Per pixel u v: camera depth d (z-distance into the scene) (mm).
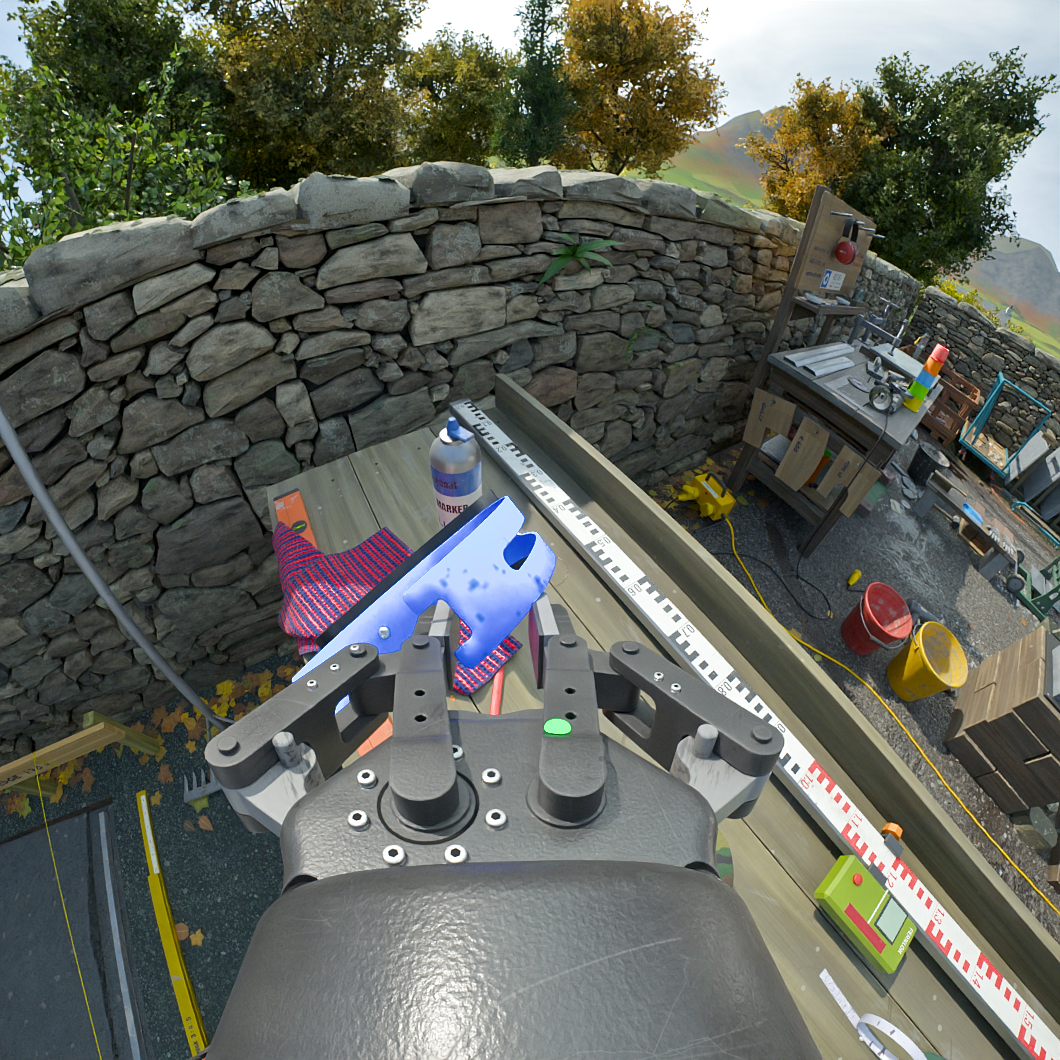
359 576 621
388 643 228
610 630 593
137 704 1002
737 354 1788
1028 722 744
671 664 107
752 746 73
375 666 107
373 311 829
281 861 828
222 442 800
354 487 768
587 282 1102
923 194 11501
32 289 355
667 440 1901
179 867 725
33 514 531
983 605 1561
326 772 86
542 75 11223
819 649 1421
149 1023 400
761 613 515
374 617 227
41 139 728
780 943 280
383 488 770
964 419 2622
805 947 270
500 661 540
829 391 1316
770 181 18808
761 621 511
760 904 319
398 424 1065
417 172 673
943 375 3341
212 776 942
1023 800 742
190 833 808
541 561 165
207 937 610
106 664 841
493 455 827
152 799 839
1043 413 2400
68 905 534
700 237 1197
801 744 425
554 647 118
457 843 54
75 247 370
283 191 558
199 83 7925
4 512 486
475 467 500
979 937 219
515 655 558
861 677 1320
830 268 1277
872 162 12514
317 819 54
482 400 1193
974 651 1356
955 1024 160
